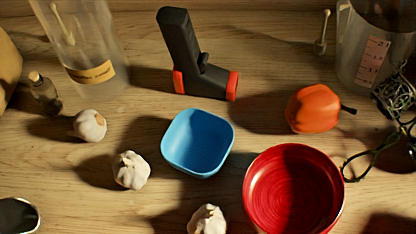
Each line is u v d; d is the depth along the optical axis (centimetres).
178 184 72.0
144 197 71.3
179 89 77.7
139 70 82.4
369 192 69.4
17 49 80.9
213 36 84.9
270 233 61.7
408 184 69.5
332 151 72.9
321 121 69.6
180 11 65.0
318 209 67.2
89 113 72.9
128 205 70.8
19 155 75.9
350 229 66.9
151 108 78.6
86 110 73.4
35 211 70.6
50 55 85.4
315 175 69.4
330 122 70.2
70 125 78.0
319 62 80.9
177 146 74.1
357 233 66.5
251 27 85.4
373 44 64.1
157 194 71.4
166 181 72.3
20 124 78.8
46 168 74.5
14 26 89.7
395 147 72.5
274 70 80.7
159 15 64.8
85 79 73.1
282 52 82.4
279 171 70.3
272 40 83.7
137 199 71.2
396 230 66.3
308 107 68.7
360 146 73.0
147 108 78.6
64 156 75.4
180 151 73.9
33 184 73.3
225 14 87.2
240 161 73.1
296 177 69.8
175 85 76.9
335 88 78.3
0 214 70.1
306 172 69.9
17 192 72.8
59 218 70.4
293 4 84.9
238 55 82.6
